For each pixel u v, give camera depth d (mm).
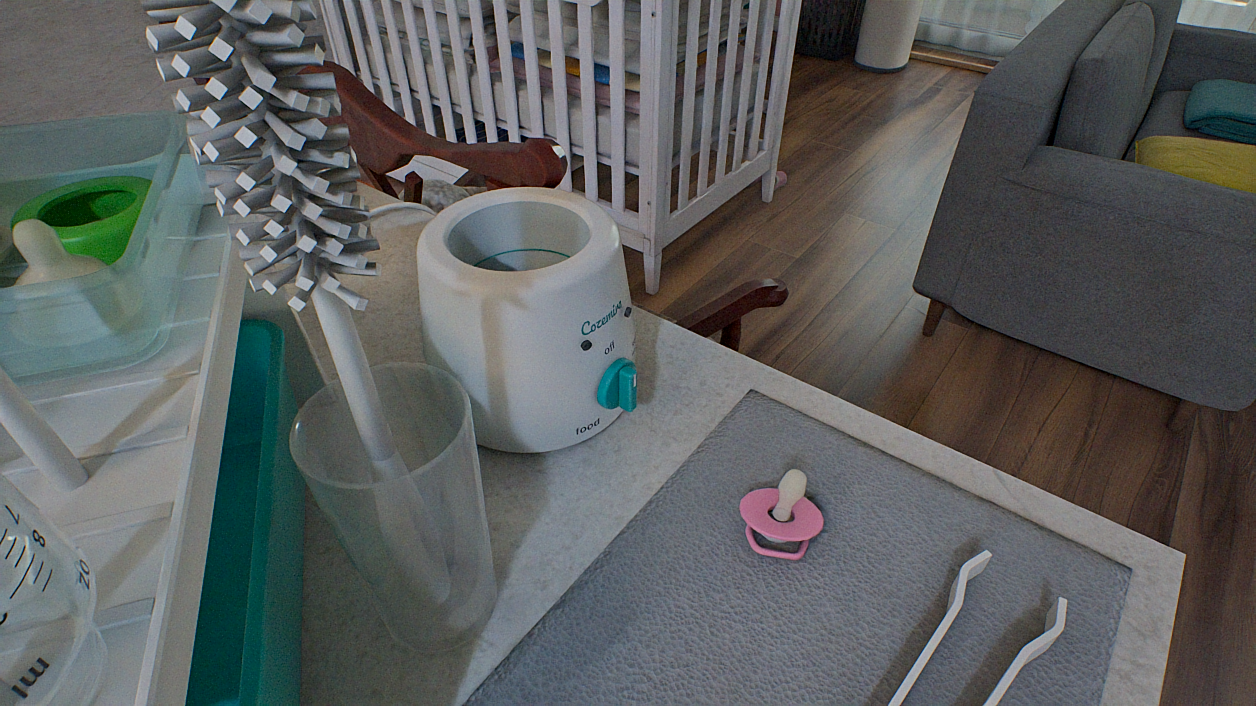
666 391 499
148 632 190
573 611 365
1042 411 1793
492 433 436
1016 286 1724
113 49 2061
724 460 443
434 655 354
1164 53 2201
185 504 201
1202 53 2275
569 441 447
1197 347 1554
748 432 462
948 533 403
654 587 376
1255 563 1463
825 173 2785
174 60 171
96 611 194
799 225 2481
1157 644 361
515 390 410
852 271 2266
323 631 363
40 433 211
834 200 2620
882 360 1938
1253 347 1490
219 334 261
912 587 378
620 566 385
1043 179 1563
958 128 3125
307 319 558
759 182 2723
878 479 433
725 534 402
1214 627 1355
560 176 588
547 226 461
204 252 331
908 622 363
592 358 417
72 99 2031
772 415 474
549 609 366
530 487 434
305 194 215
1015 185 1603
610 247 407
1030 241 1647
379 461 289
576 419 436
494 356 397
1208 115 1981
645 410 485
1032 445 1705
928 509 416
